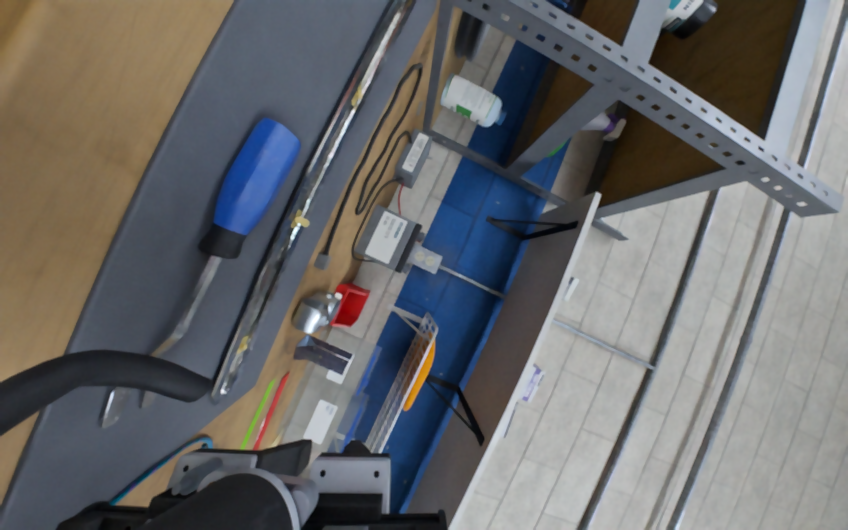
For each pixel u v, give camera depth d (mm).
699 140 332
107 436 112
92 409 100
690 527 763
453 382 694
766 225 803
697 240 767
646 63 298
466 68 709
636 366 748
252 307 185
